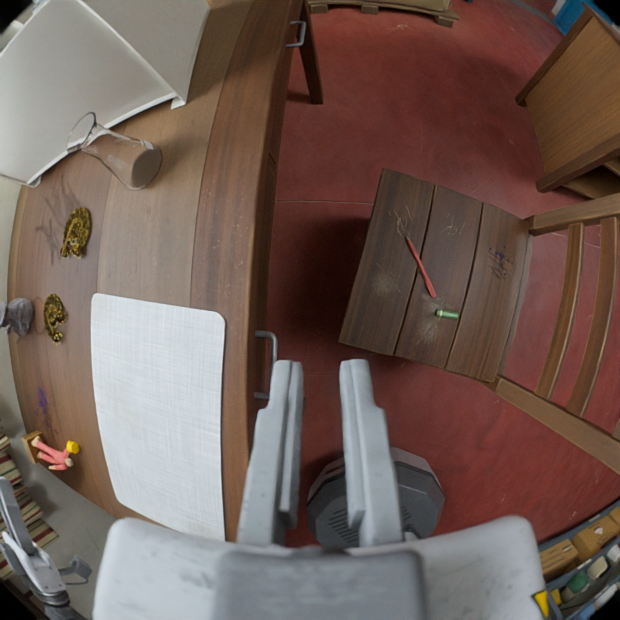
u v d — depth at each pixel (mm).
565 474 953
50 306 344
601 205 298
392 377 1045
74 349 344
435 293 574
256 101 294
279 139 447
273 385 109
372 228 589
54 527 371
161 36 197
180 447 324
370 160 1011
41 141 238
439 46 923
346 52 985
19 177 288
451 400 1023
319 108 1019
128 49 162
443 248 574
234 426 316
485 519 1021
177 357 316
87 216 324
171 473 330
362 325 602
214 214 306
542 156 833
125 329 324
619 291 876
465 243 568
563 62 421
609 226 288
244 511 64
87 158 328
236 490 322
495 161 947
